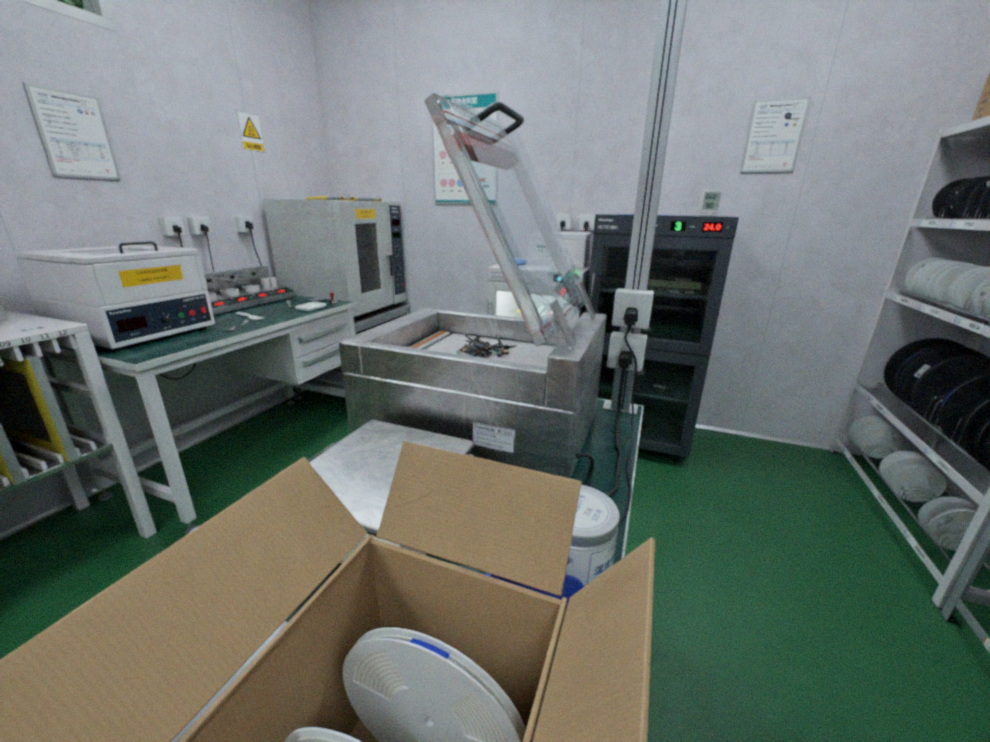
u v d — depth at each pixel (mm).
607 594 302
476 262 2832
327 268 2489
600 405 1184
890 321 2135
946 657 1286
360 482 655
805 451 2395
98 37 1750
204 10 2111
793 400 2413
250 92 2393
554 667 295
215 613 302
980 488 1885
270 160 2572
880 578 1563
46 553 1614
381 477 668
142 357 1497
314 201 2370
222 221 2347
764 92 2021
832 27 1868
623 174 2349
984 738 1088
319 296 2580
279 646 320
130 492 1614
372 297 2716
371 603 434
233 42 2266
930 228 1967
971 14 1713
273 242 2572
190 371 2250
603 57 2206
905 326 2119
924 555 1542
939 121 1844
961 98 1799
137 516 1657
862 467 2252
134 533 1719
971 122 1646
